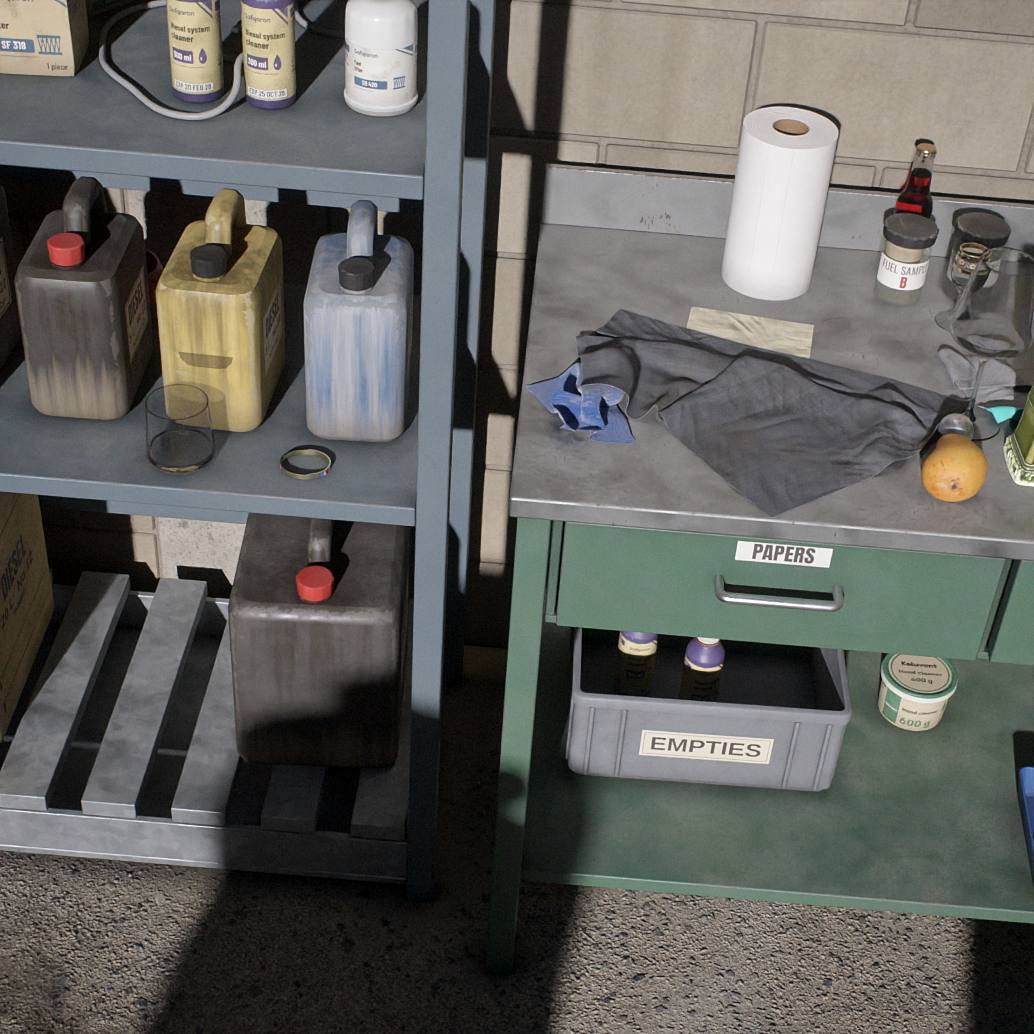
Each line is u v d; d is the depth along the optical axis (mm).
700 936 2594
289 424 2266
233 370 2175
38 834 2567
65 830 2558
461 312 2520
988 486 2024
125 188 2449
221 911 2571
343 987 2479
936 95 2382
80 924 2535
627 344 2182
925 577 1996
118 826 2546
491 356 2684
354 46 1926
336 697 2500
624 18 2337
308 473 2185
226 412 2217
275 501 2147
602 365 2119
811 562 1990
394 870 2576
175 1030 2404
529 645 2110
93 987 2451
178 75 1944
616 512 1950
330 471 2192
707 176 2475
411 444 2249
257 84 1942
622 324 2249
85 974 2467
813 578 2006
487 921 2590
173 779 2712
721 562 1998
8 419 2233
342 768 2754
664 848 2433
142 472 2164
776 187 2226
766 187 2231
